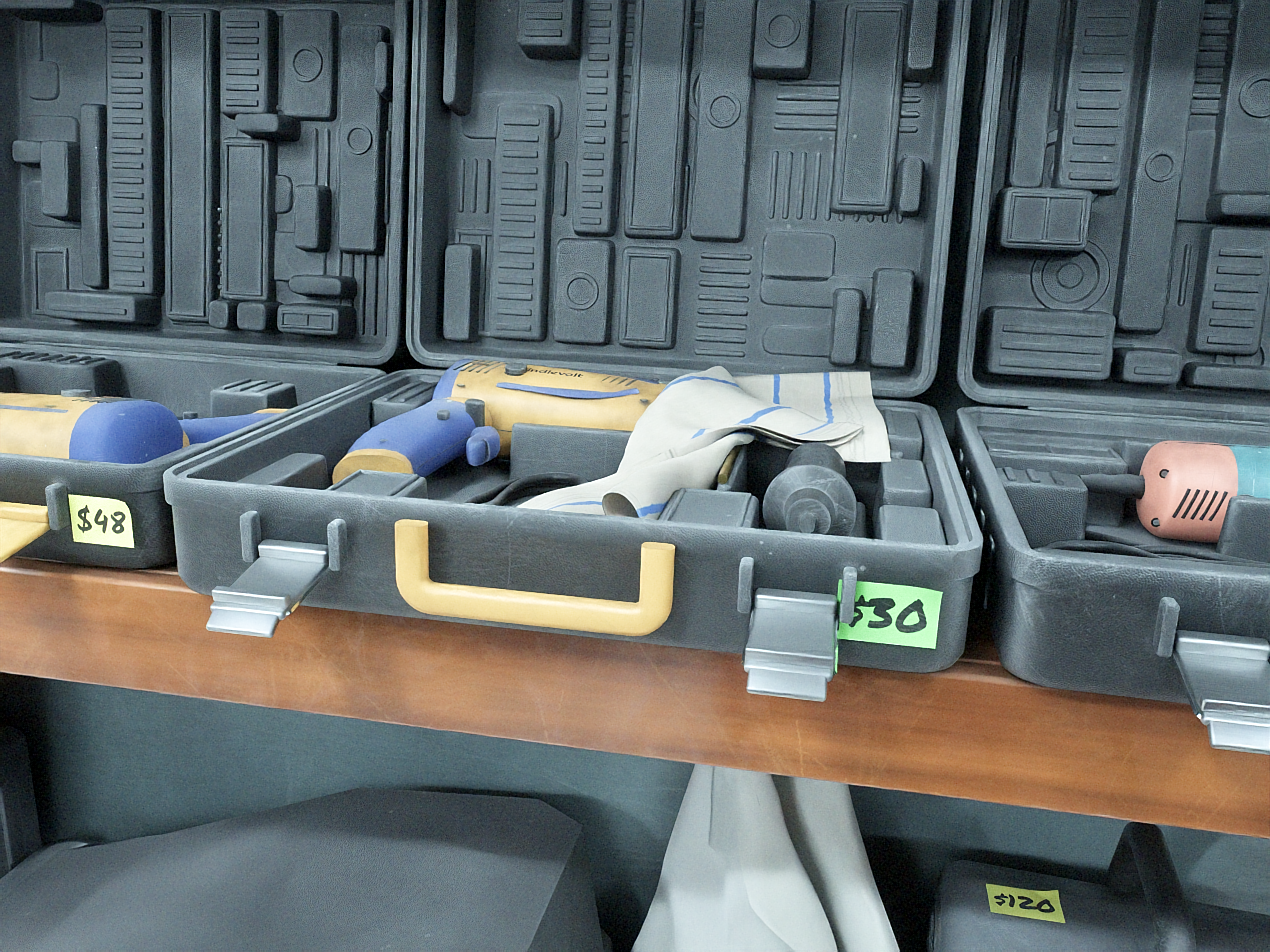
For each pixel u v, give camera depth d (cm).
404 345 84.8
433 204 82.8
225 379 84.9
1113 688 46.2
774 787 78.5
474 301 84.3
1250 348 74.1
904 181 76.5
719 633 48.9
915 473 62.1
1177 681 45.4
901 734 49.9
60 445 58.4
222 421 67.9
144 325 91.5
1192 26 72.1
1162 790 48.2
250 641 55.7
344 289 85.5
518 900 82.4
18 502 57.0
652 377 79.2
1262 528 58.6
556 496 58.6
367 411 74.1
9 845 105.2
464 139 83.9
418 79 79.6
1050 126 75.9
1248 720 40.2
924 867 95.9
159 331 91.0
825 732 50.7
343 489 53.5
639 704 52.2
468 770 102.6
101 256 90.5
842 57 77.6
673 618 49.1
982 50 77.7
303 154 86.6
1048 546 58.9
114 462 58.5
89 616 57.2
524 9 78.4
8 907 98.0
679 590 48.7
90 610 57.1
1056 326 74.5
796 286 80.5
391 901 81.3
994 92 72.5
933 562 45.9
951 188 73.7
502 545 49.8
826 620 46.4
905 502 58.9
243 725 106.4
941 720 49.4
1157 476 63.9
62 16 87.9
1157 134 73.5
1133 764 48.1
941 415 85.1
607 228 81.4
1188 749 47.5
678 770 98.2
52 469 55.8
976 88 78.4
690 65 79.6
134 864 98.9
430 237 82.7
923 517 53.2
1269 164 72.4
